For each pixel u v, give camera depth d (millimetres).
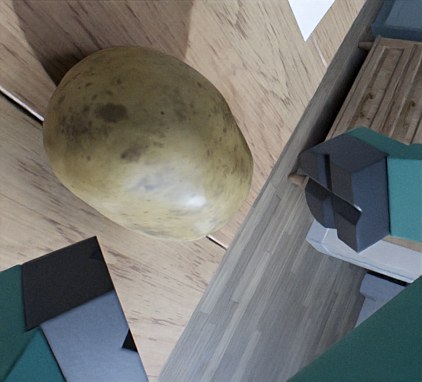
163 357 240
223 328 1449
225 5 251
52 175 170
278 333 1814
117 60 146
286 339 1890
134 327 218
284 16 308
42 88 162
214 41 247
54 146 134
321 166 81
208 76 246
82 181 135
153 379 235
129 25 194
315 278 2083
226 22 254
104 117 133
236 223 290
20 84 154
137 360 51
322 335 2263
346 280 2475
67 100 135
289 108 332
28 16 153
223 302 1431
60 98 137
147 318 226
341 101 2070
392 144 82
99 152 132
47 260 53
